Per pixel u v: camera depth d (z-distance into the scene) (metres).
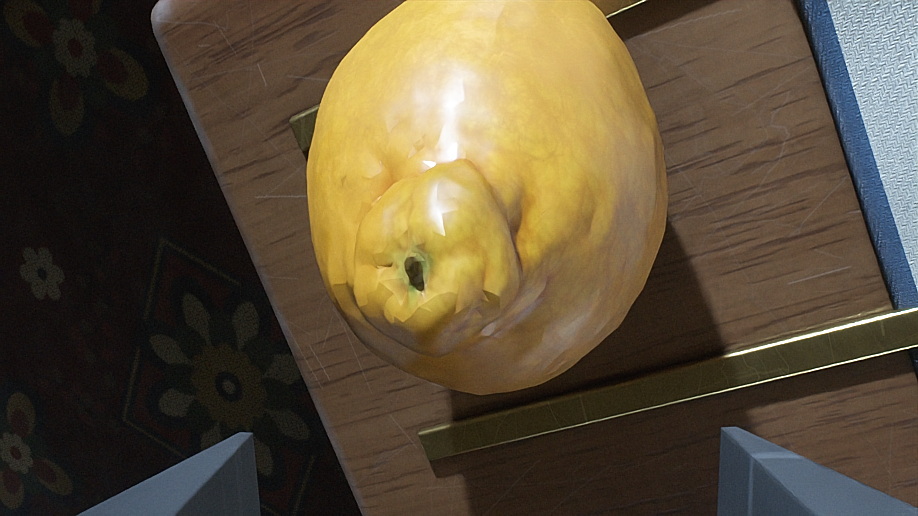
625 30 0.206
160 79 1.238
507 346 0.167
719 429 0.231
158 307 1.375
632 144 0.167
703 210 0.214
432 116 0.162
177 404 1.429
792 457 0.087
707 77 0.203
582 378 0.239
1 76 1.329
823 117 0.198
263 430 1.387
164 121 1.259
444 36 0.168
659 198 0.175
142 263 1.357
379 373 0.260
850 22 0.188
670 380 0.228
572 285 0.163
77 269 1.405
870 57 0.189
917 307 0.203
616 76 0.169
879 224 0.200
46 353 1.489
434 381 0.182
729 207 0.211
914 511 0.075
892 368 0.211
